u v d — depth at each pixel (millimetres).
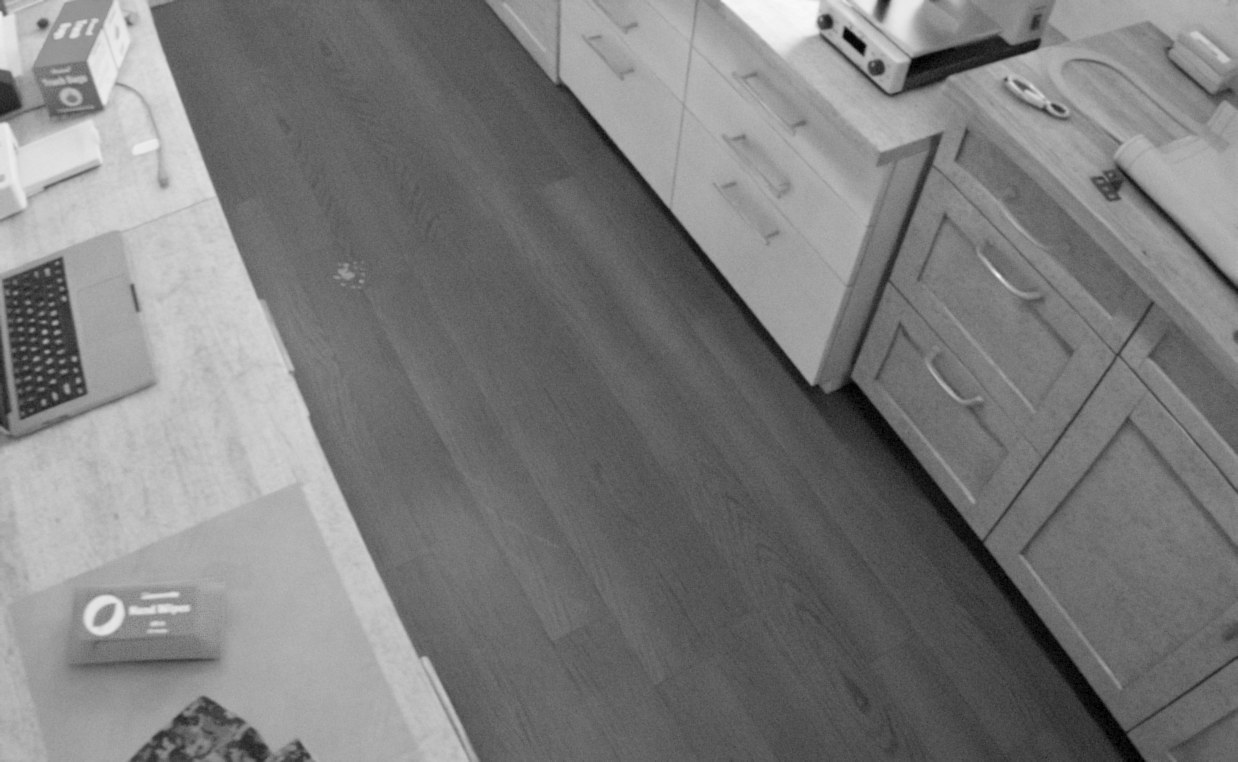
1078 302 1480
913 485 2140
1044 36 1868
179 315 1355
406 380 2236
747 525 2068
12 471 1196
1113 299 1420
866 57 1700
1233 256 1250
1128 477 1522
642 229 2536
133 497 1187
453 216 2534
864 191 1752
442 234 2496
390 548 1998
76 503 1176
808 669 1892
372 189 2580
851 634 1937
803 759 1788
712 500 2098
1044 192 1457
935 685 1879
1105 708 1853
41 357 1288
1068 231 1453
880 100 1700
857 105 1687
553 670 1870
